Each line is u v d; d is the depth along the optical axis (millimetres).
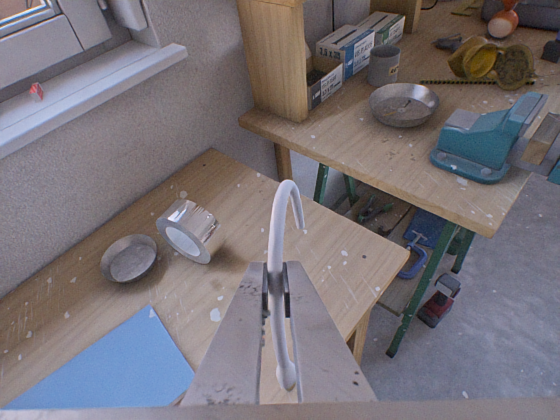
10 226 654
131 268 682
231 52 857
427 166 701
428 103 807
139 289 664
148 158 814
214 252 643
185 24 736
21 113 606
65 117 599
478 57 851
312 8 1002
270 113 894
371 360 1292
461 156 681
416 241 1294
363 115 840
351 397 84
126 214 802
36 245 707
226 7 791
